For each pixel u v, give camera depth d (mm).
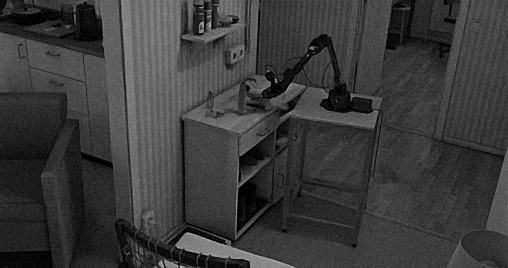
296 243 3456
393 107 5458
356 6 4759
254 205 3587
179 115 3187
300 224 3637
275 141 3538
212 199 3333
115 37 2606
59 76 3984
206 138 3183
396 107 5462
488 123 4598
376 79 5701
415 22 7624
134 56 2717
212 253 2565
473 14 4350
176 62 3034
